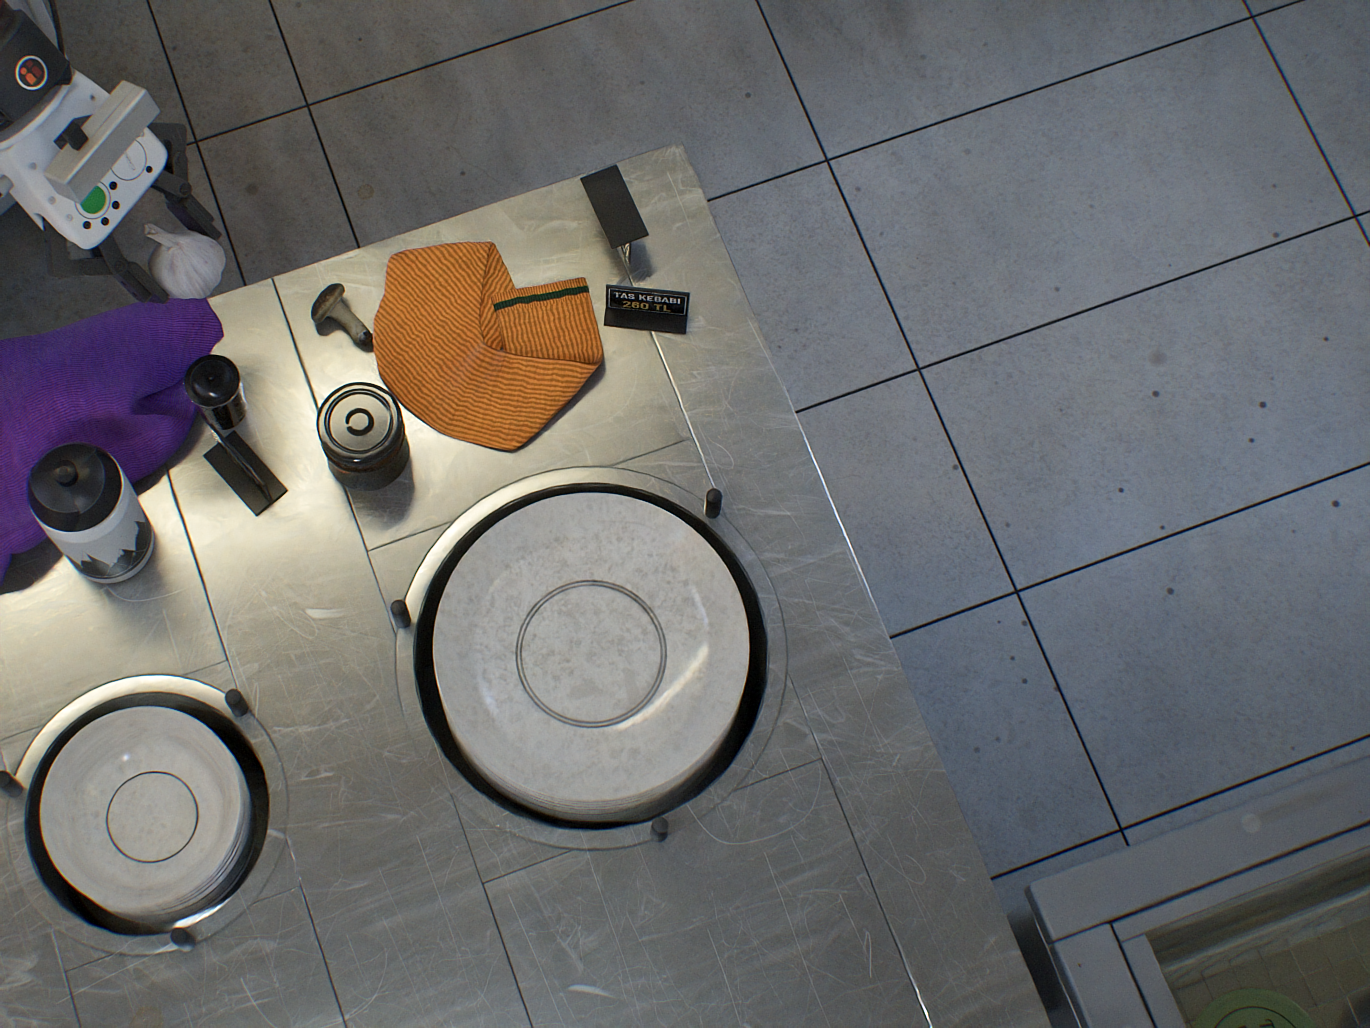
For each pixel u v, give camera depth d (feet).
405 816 6.133
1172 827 9.078
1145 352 9.726
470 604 6.268
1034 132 10.057
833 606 6.320
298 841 6.111
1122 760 9.164
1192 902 6.140
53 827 6.055
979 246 9.882
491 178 9.983
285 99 10.105
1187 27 10.225
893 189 9.968
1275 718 9.220
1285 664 9.291
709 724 6.138
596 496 6.317
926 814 6.136
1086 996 6.047
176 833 6.181
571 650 6.279
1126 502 9.512
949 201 9.950
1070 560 9.431
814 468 6.449
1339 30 10.221
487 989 5.987
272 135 10.049
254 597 6.327
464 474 6.442
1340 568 9.421
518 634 6.293
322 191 9.962
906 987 5.990
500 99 10.106
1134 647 9.313
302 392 6.520
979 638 9.324
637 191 6.723
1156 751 9.176
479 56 10.175
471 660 6.237
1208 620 9.350
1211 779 9.140
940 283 9.827
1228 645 9.316
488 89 10.122
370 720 6.216
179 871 6.117
